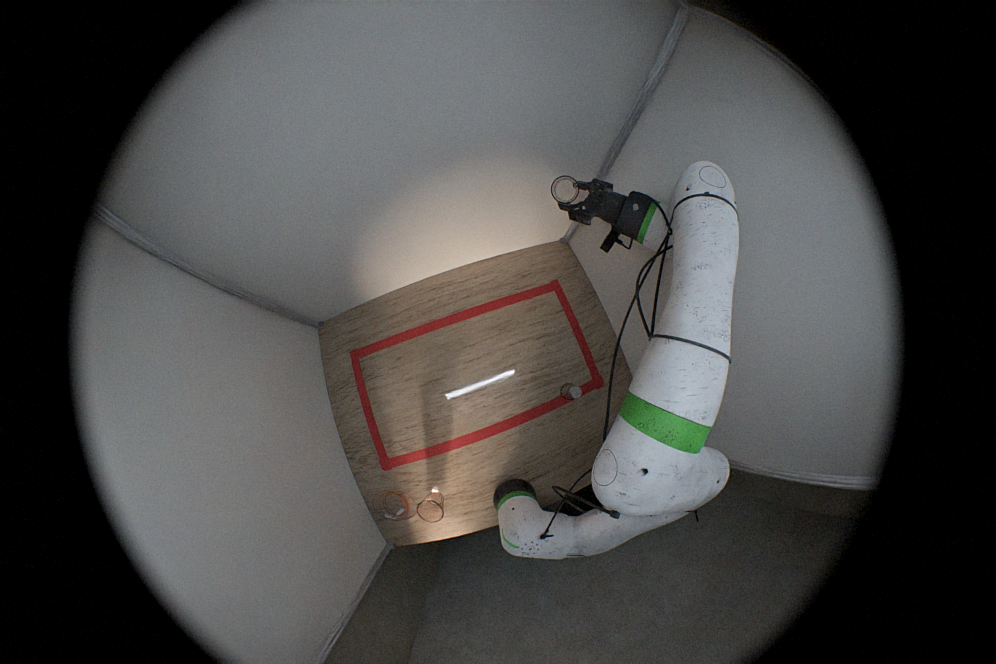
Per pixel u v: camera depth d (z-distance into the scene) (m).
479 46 0.112
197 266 0.161
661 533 0.516
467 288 0.731
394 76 0.131
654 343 0.198
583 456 0.612
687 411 0.138
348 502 0.474
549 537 0.346
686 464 0.133
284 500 0.266
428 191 0.386
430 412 0.634
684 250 0.171
